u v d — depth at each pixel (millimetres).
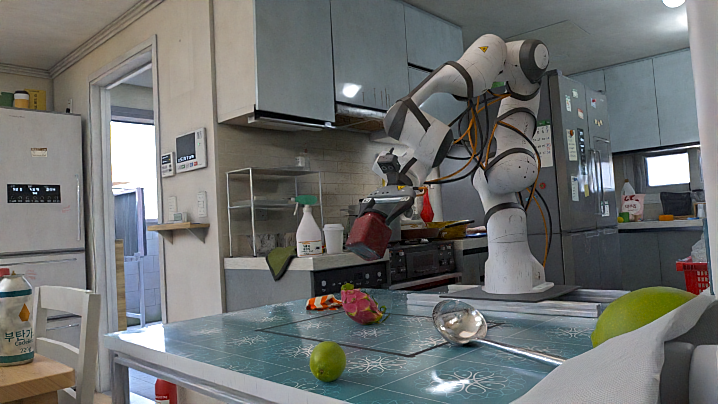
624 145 4673
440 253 2778
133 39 3056
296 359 1002
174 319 2726
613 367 177
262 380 881
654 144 4508
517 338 1063
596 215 3469
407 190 1242
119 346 1305
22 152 3190
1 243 3068
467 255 2921
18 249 3132
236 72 2390
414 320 1333
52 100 3988
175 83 2720
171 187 2745
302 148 2883
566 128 3196
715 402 157
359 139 3235
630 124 4639
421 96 1347
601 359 208
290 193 2794
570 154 3208
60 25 3145
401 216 3481
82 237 3412
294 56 2442
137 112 4473
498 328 1171
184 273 2656
